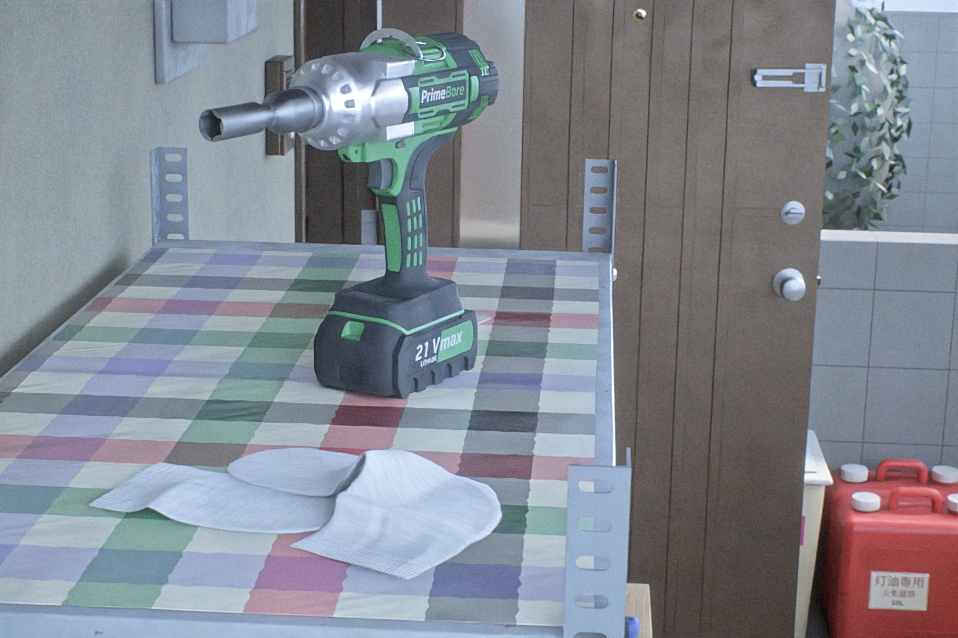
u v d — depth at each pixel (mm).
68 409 1263
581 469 885
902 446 4562
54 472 1133
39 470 1136
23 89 1474
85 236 1670
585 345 1452
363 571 988
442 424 1245
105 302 1559
